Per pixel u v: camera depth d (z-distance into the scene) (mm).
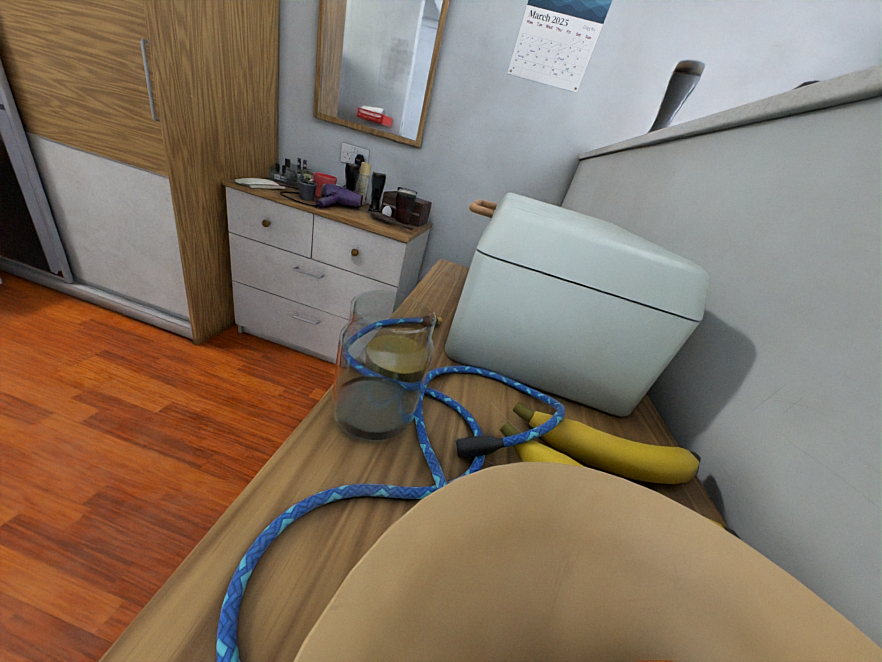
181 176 1198
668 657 148
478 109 1380
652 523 166
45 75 1143
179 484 994
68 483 920
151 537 863
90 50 1070
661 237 516
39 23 1066
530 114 1348
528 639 146
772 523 233
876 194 236
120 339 1448
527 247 285
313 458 211
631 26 1165
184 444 1107
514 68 1291
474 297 313
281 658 130
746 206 359
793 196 304
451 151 1474
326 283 1431
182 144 1163
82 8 1016
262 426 1248
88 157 1257
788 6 1062
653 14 1140
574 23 1194
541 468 165
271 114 1518
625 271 278
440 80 1363
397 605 119
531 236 283
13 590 715
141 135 1167
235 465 1090
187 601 138
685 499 264
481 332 328
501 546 157
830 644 132
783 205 312
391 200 1451
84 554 798
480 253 297
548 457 228
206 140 1247
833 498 204
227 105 1284
